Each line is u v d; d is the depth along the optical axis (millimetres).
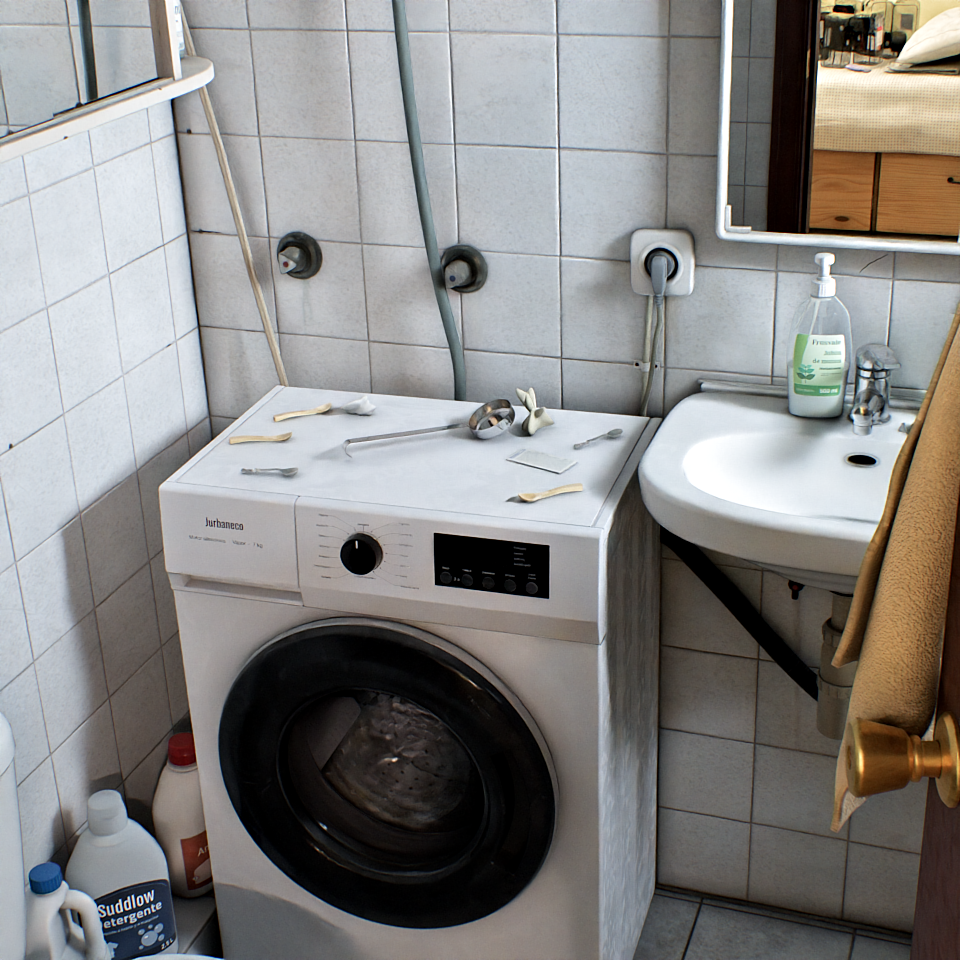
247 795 2122
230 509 1988
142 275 2234
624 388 2201
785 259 2044
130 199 2183
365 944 2239
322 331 2332
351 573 1965
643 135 2041
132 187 2185
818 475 2006
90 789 2253
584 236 2127
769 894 2479
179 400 2374
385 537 1931
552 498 1935
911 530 1062
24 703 2073
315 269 2280
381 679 1968
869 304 2031
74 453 2121
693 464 1969
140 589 2326
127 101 1857
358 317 2301
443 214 2186
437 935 2188
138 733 2367
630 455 2052
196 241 2342
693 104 2002
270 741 2079
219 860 2259
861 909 2430
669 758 2436
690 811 2465
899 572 1074
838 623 2005
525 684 1963
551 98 2063
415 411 2217
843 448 1988
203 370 2437
